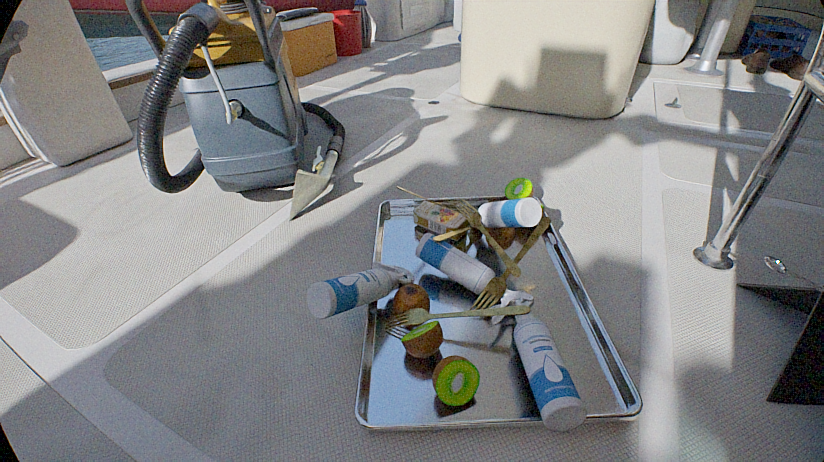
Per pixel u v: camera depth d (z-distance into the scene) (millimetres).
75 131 975
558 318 526
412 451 391
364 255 650
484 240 673
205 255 663
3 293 597
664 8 1544
